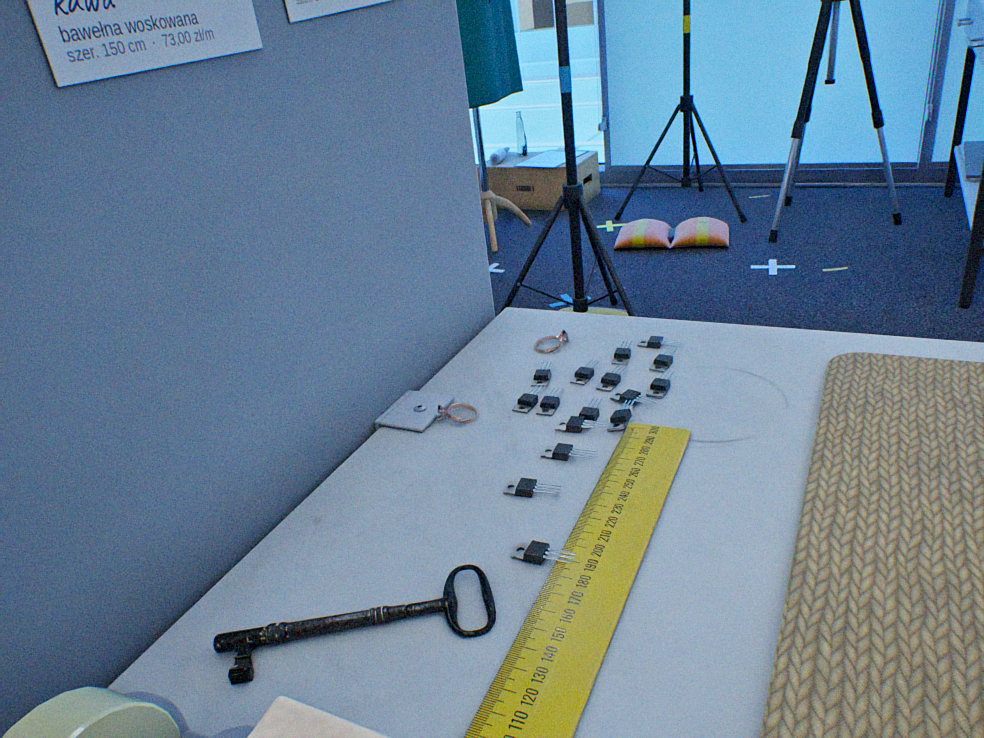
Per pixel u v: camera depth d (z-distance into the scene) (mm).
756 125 3305
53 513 274
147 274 299
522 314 576
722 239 2769
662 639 287
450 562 338
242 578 345
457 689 277
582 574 318
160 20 291
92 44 267
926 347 460
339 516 378
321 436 409
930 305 2176
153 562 317
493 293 2651
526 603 311
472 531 356
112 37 274
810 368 454
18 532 263
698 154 3466
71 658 287
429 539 354
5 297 251
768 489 358
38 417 265
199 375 328
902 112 3052
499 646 293
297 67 363
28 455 264
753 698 260
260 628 305
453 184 508
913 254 2526
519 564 332
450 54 487
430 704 273
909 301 2215
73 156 267
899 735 237
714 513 347
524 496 374
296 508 388
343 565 345
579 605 303
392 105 436
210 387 335
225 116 326
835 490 344
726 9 3148
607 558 325
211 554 346
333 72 386
